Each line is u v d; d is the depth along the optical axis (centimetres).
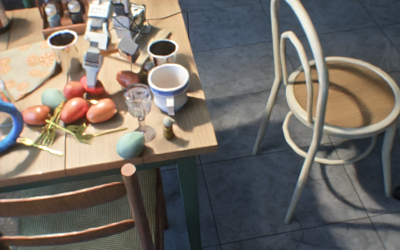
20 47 137.8
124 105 121.6
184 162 121.7
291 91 167.2
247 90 237.5
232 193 194.0
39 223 132.8
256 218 185.3
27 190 140.7
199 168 203.5
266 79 242.9
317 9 286.3
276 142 212.7
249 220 184.8
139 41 138.5
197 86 125.8
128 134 106.4
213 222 184.6
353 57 253.3
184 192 131.0
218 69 249.6
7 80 129.7
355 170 200.3
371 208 186.9
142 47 136.4
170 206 190.4
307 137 214.2
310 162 159.6
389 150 171.4
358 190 193.1
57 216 134.6
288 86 169.3
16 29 147.0
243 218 185.5
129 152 104.9
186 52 136.3
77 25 141.3
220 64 252.5
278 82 176.5
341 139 212.7
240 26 276.4
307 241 177.7
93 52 114.3
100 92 120.9
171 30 144.1
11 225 186.4
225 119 223.7
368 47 258.9
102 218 134.2
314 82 170.4
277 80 176.0
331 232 180.1
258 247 176.6
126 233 129.8
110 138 113.7
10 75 130.8
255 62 252.8
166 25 146.1
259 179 198.5
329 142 211.7
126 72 123.0
